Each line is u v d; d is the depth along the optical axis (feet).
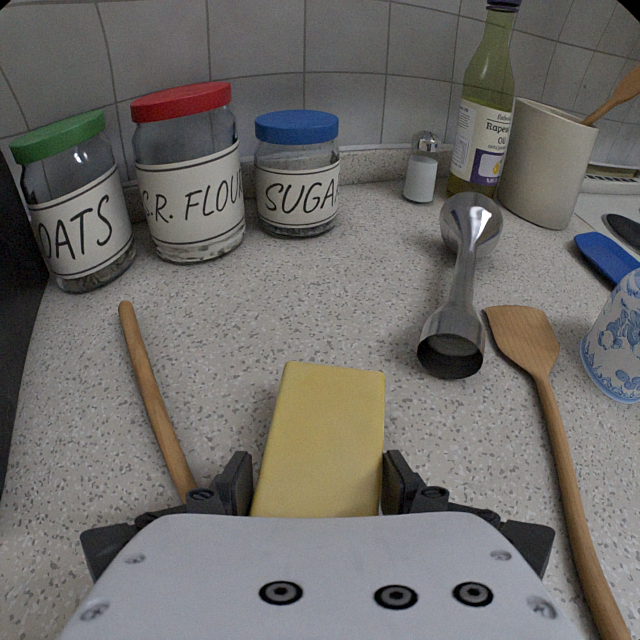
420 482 0.459
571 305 0.955
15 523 0.480
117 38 0.771
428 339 0.801
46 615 0.392
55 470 0.572
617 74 1.390
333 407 0.580
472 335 0.667
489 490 0.582
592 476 0.569
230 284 0.982
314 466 0.507
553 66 1.264
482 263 1.082
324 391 0.601
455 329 0.671
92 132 0.717
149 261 1.063
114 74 0.847
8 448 0.575
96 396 0.711
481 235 0.948
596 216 1.558
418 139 1.176
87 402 0.698
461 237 0.964
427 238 1.170
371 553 0.230
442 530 0.261
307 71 1.083
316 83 1.127
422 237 1.173
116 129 0.989
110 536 0.299
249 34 0.918
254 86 1.069
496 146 1.130
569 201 1.190
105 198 0.843
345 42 1.030
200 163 0.836
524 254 1.138
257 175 1.040
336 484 0.488
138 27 0.773
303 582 0.193
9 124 0.800
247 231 1.177
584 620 0.395
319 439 0.539
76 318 0.883
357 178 1.437
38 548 0.457
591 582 0.406
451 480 0.603
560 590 0.426
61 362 0.772
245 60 0.987
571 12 1.100
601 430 0.645
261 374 0.773
